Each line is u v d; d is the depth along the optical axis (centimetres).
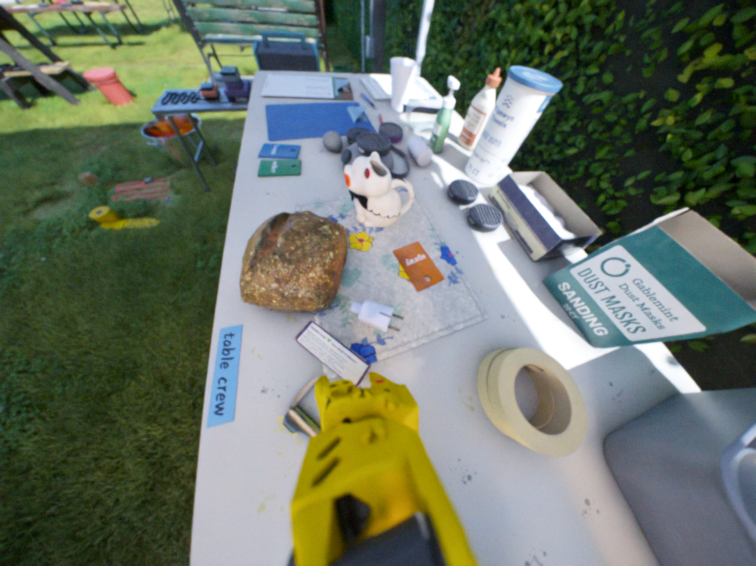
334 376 24.2
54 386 69.7
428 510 6.4
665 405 25.7
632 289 24.1
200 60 251.4
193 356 82.0
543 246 35.3
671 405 25.2
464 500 20.0
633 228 56.5
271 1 157.0
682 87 42.6
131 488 58.8
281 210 37.3
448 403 24.4
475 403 24.7
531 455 22.6
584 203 66.8
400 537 5.3
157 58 244.2
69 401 68.4
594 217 65.3
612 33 51.2
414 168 49.4
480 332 29.6
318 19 174.2
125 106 171.4
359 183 29.4
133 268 97.0
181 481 64.7
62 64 157.1
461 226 40.7
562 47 62.9
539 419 23.6
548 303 33.7
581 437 20.0
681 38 40.8
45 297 85.7
